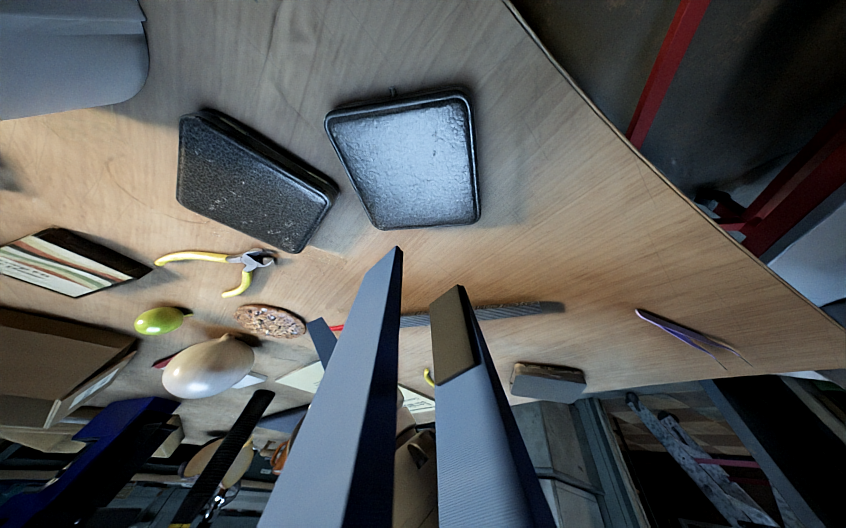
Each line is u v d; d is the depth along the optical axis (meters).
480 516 0.054
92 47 0.143
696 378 0.357
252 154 0.179
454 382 0.074
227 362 0.394
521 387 0.414
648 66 0.765
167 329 0.365
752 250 0.409
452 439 0.066
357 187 0.186
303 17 0.142
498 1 0.130
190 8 0.148
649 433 2.829
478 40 0.139
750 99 0.806
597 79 0.788
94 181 0.237
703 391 2.050
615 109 0.834
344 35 0.144
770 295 0.242
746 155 0.903
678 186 0.985
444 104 0.142
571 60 0.765
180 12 0.150
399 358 0.444
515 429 0.061
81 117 0.199
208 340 0.420
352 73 0.155
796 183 0.754
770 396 1.753
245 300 0.354
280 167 0.184
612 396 2.364
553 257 0.238
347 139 0.162
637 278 0.245
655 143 0.892
